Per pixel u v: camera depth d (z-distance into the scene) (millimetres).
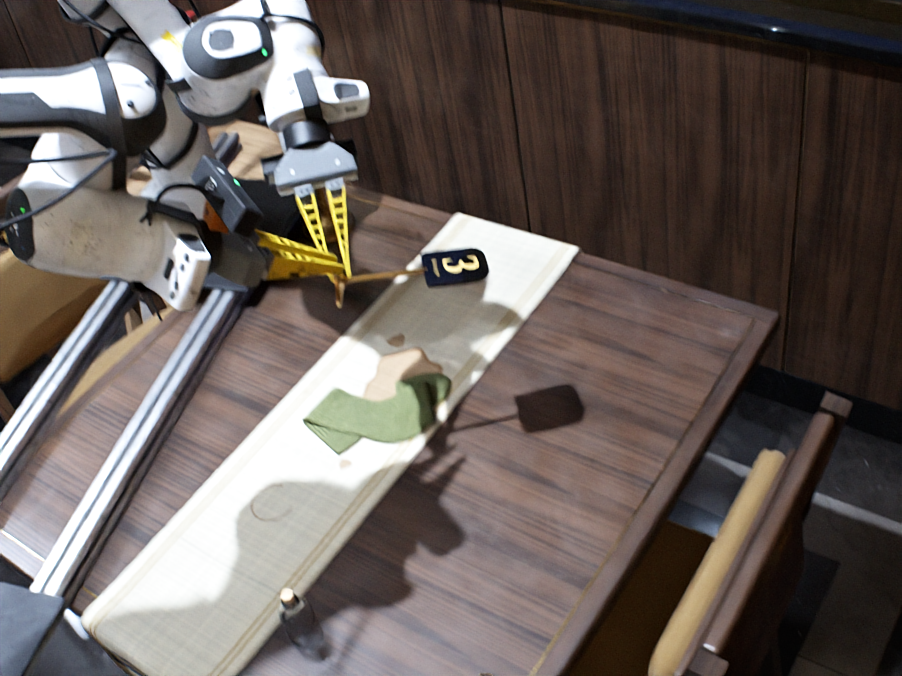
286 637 1250
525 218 2465
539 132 2259
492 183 2451
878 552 2048
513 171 2384
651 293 1599
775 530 1114
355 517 1368
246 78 1267
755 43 1813
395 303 1665
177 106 1586
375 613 1258
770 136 1924
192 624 1280
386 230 1810
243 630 1264
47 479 1497
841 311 2095
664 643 1134
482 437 1439
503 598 1248
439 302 1653
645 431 1404
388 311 1654
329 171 1274
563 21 2025
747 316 1533
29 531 1428
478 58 2217
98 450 1525
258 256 1104
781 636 1951
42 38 3184
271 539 1361
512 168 2380
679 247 2243
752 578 1076
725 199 2085
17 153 3756
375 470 1421
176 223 1038
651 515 1304
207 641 1259
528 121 2256
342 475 1424
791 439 2293
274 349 1630
